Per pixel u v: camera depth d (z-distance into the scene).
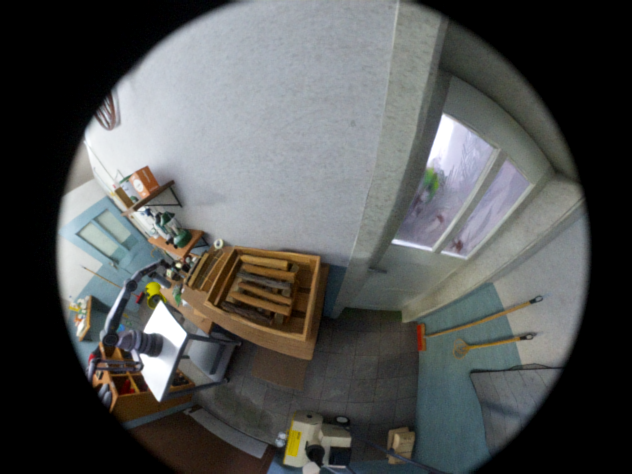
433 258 0.608
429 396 0.541
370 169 0.240
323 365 1.061
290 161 0.252
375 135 0.178
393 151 0.185
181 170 0.247
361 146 0.204
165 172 0.238
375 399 0.752
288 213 0.379
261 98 0.128
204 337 0.611
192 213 0.432
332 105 0.144
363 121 0.160
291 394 0.811
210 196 0.348
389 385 0.843
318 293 0.437
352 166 0.244
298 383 0.903
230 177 0.289
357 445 0.383
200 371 0.738
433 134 0.199
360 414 0.647
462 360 0.463
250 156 0.241
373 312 1.464
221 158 0.237
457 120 0.133
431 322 1.054
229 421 0.437
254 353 1.076
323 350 1.177
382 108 0.130
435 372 0.660
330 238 0.434
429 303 0.954
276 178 0.291
